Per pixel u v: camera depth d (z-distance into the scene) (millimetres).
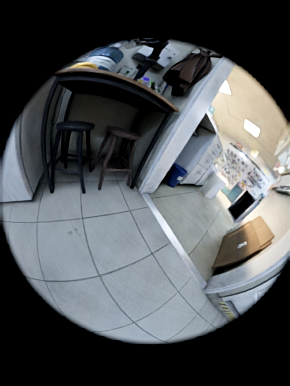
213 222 1082
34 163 216
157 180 793
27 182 161
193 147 1038
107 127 442
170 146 563
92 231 402
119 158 822
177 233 675
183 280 376
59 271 142
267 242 181
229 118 1848
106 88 280
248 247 343
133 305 184
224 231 1058
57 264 161
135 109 661
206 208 1289
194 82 263
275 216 229
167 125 537
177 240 619
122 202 658
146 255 447
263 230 306
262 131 782
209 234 842
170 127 520
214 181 1469
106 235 430
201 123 784
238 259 335
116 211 579
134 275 329
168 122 526
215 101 1519
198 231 802
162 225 668
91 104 417
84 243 331
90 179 651
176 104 444
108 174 806
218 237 876
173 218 786
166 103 352
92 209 494
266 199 535
